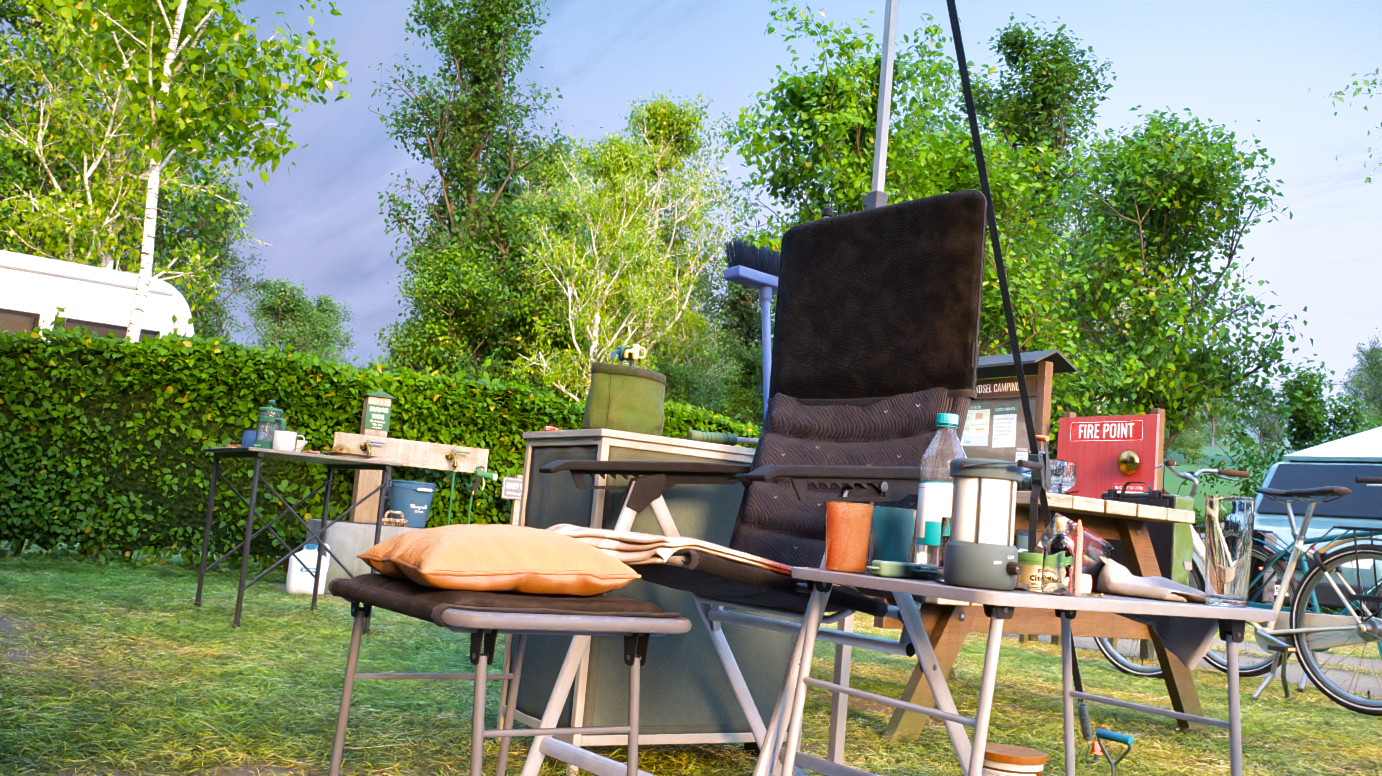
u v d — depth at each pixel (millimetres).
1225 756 3576
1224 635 1787
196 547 7058
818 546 2283
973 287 2185
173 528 6985
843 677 2593
